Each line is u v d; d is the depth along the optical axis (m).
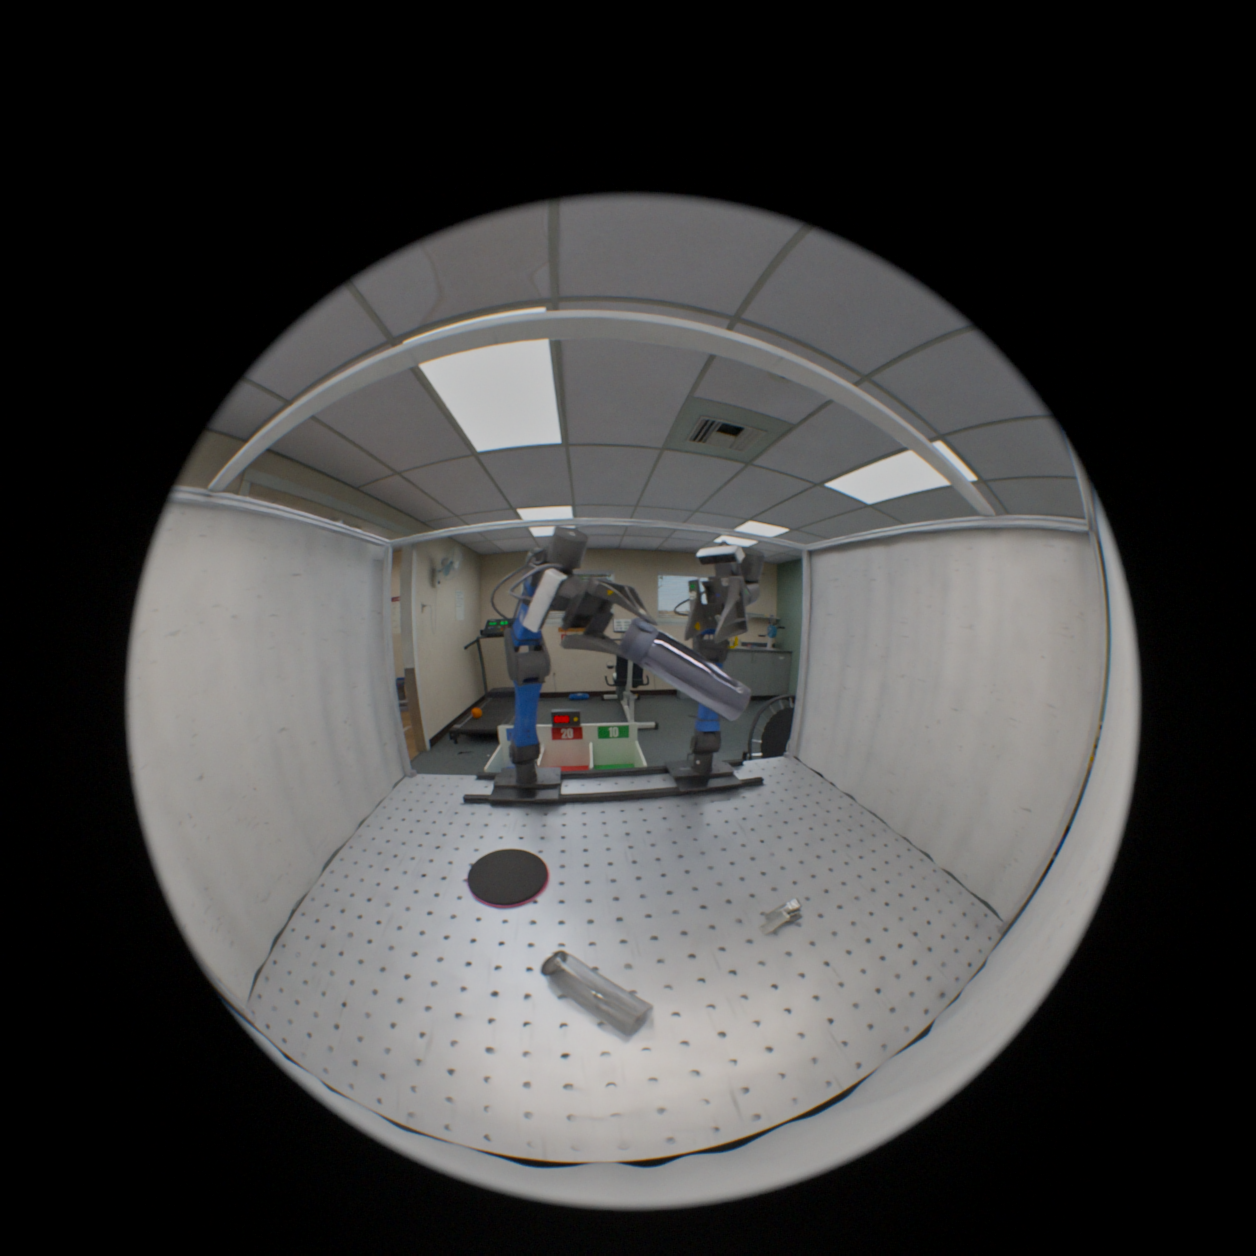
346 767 0.608
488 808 0.803
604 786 0.959
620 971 0.372
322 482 0.991
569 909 0.497
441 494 1.985
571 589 0.488
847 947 0.348
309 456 0.713
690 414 1.217
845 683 0.863
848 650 0.840
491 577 4.685
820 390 0.200
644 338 0.168
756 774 1.021
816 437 1.187
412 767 2.586
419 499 1.958
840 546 0.803
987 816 0.345
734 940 0.420
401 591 2.526
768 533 3.397
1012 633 0.290
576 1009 0.299
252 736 0.280
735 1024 0.264
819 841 0.651
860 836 0.638
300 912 0.281
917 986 0.206
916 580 0.544
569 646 0.488
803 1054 0.184
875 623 0.715
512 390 0.925
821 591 0.938
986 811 0.351
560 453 1.673
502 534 3.545
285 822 0.337
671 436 1.470
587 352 0.728
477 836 0.679
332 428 0.626
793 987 0.305
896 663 0.651
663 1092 0.167
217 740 0.184
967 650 0.424
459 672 3.990
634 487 2.337
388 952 0.309
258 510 0.193
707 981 0.347
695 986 0.340
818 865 0.571
